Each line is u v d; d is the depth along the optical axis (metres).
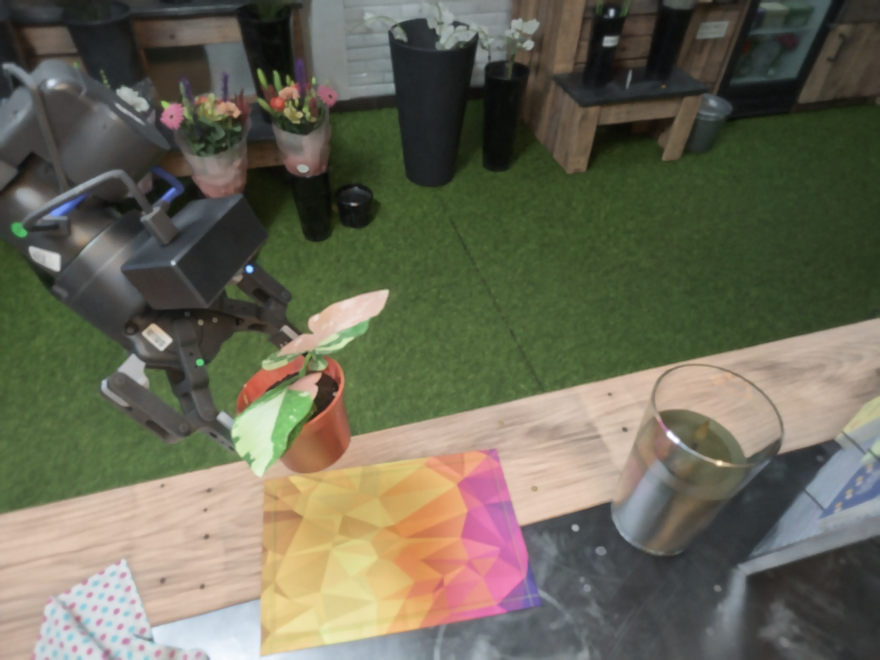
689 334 2.046
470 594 0.517
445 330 2.036
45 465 1.607
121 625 0.489
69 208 0.345
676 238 2.457
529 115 3.051
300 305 2.085
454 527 0.560
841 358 0.738
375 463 0.609
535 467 0.612
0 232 0.349
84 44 1.861
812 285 2.263
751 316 2.124
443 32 2.409
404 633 0.494
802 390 0.699
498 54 3.201
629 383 0.697
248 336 1.983
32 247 0.351
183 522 0.556
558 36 2.623
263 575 0.522
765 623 0.510
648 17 2.717
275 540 0.545
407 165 2.626
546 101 2.843
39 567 0.522
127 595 0.506
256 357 1.918
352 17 2.859
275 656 0.478
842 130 3.204
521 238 2.419
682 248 2.418
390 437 0.632
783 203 2.687
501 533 0.558
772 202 2.680
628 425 0.654
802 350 0.746
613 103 2.602
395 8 2.890
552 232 2.449
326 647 0.484
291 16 2.033
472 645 0.489
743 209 2.624
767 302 2.189
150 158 0.359
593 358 1.946
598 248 2.398
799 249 2.441
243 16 2.084
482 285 2.211
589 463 0.617
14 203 0.339
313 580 0.521
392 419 1.751
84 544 0.538
